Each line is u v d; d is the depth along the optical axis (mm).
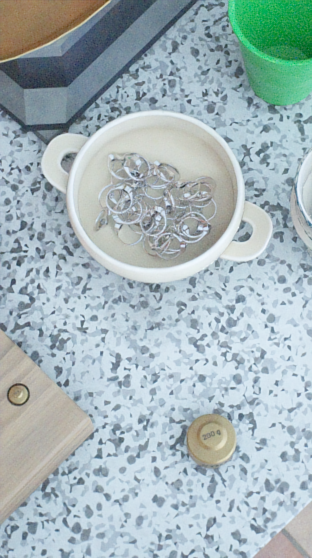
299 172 712
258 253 763
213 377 778
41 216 820
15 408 730
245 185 827
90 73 836
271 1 811
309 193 753
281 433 765
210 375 779
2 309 796
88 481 755
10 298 799
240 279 802
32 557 739
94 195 804
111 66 843
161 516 747
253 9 805
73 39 798
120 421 769
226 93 853
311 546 1618
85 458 760
